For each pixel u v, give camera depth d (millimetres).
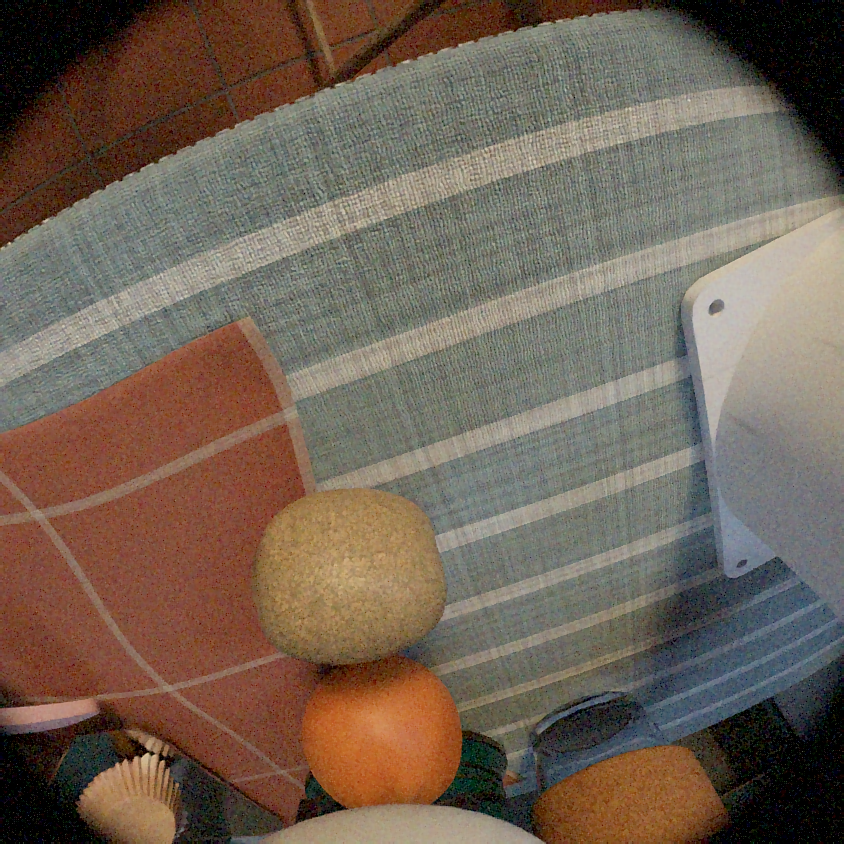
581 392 126
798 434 101
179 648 157
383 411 121
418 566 101
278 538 102
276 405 116
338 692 141
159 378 109
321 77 757
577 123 93
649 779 156
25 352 102
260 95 758
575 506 146
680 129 95
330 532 101
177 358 107
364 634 93
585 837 149
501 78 87
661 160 98
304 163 91
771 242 109
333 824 71
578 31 85
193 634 154
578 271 109
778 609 197
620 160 97
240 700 175
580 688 202
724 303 112
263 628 98
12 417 109
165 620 149
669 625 187
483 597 162
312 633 92
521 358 119
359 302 107
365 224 99
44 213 794
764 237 109
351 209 97
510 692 195
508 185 98
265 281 102
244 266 100
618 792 155
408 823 69
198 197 92
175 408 113
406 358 115
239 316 105
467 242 103
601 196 101
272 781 214
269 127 88
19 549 129
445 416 124
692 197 103
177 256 97
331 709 137
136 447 117
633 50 86
